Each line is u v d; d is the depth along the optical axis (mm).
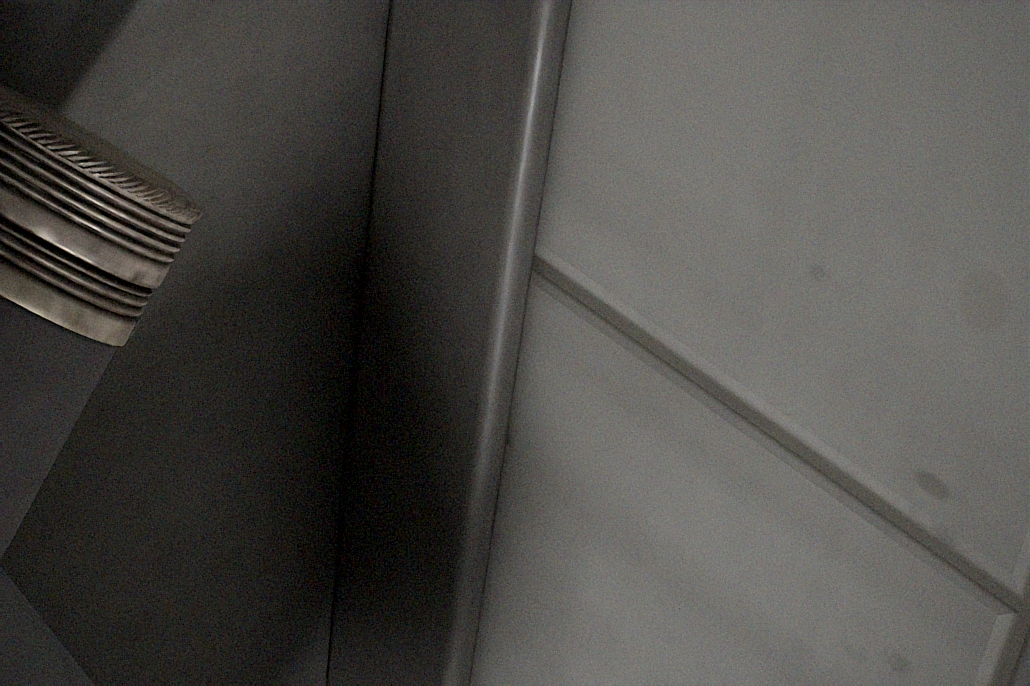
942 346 369
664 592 442
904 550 393
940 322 368
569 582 462
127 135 386
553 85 402
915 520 389
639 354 420
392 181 436
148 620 464
